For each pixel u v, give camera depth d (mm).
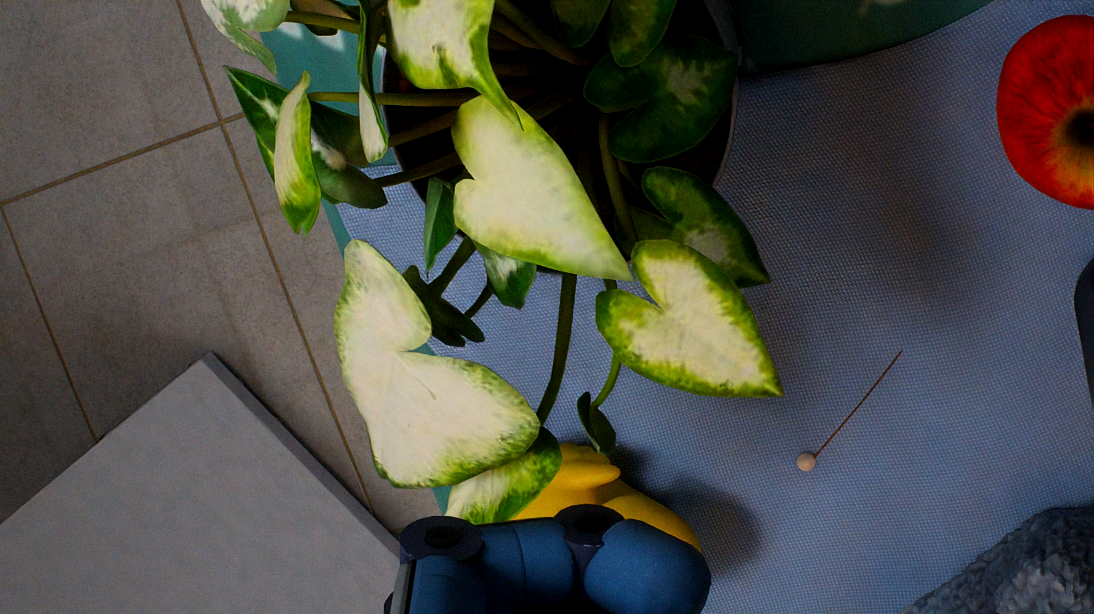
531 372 646
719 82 423
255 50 386
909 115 572
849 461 624
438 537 229
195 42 1624
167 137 1669
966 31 556
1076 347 585
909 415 612
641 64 406
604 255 363
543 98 501
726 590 657
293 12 388
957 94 564
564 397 646
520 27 418
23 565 1310
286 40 624
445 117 449
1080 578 550
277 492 1648
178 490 1533
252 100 420
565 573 231
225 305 1720
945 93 565
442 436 426
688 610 227
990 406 602
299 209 386
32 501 1370
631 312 429
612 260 363
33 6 1658
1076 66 496
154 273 1730
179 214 1697
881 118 575
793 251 601
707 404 631
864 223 591
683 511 649
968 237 582
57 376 1814
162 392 1616
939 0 556
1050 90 499
